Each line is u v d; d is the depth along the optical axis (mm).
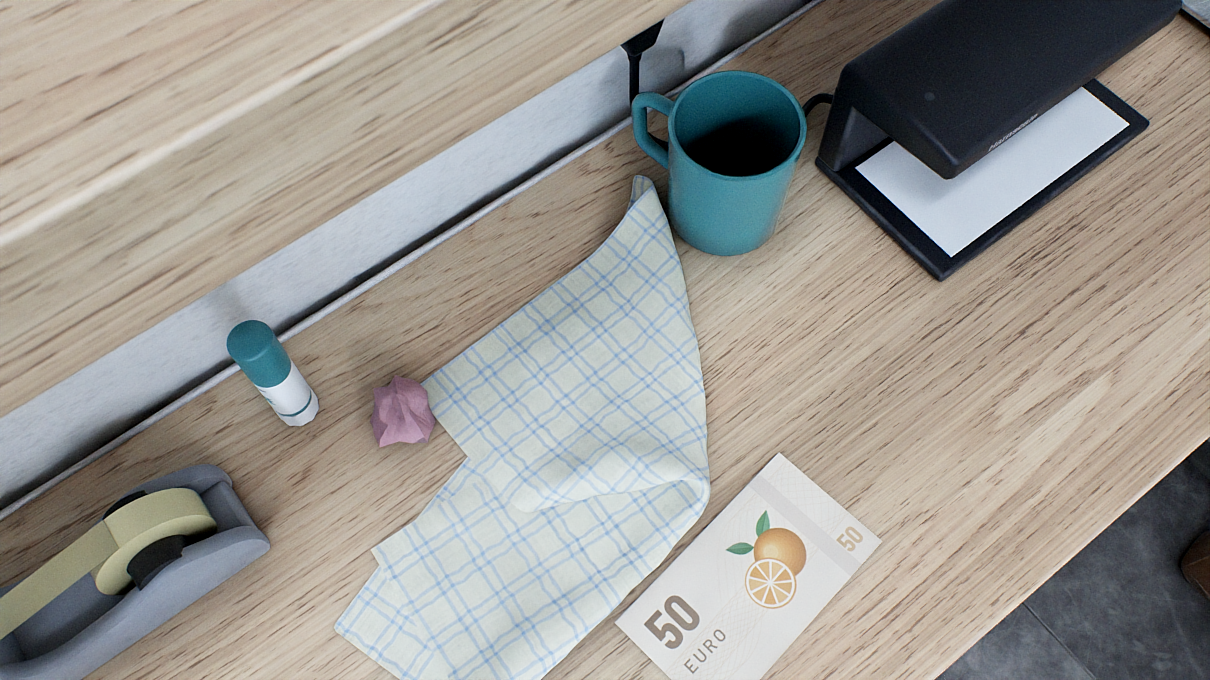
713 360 649
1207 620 1444
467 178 685
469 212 717
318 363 655
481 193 709
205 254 183
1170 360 641
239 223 182
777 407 633
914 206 681
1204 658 1421
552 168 714
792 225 692
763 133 668
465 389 643
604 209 701
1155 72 741
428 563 593
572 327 659
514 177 720
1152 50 750
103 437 644
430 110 192
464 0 177
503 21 187
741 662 565
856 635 572
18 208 156
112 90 166
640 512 602
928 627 573
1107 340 648
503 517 604
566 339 655
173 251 177
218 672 571
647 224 673
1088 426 623
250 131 168
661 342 646
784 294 668
